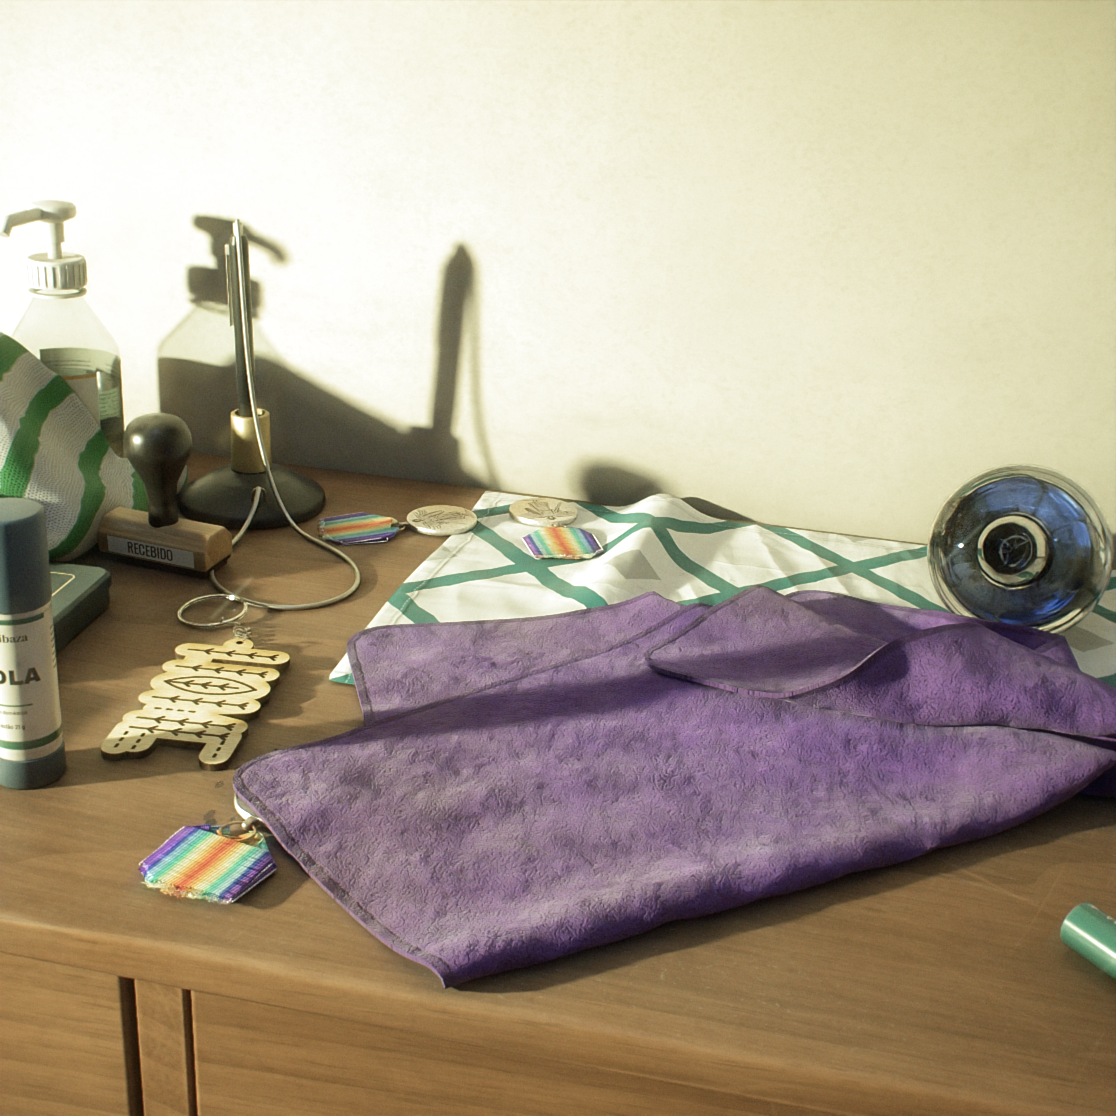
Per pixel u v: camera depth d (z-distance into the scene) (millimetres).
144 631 610
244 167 766
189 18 743
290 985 415
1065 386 719
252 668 574
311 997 415
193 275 794
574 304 756
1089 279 698
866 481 758
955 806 501
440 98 731
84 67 764
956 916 455
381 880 450
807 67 690
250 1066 458
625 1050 398
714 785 512
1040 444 732
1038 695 535
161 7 744
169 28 747
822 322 732
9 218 695
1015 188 690
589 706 560
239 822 476
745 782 515
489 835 475
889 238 711
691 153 716
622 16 699
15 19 762
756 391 752
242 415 731
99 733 530
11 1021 473
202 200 777
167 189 779
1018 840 498
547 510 758
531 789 502
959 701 537
